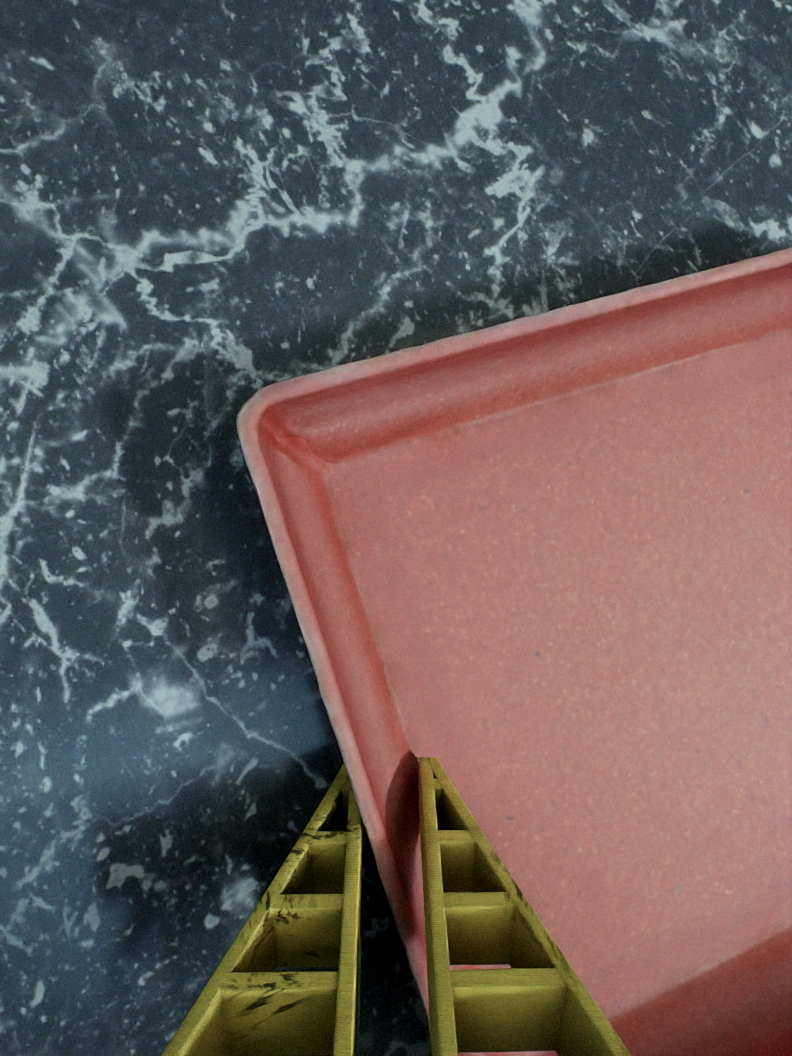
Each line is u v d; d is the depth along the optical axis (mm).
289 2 188
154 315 175
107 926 164
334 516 172
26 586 165
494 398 178
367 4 192
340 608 164
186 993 166
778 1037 170
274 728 174
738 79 214
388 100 191
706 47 213
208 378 177
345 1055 106
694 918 184
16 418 167
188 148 180
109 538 170
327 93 188
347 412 163
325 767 176
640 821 183
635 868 181
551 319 162
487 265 194
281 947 134
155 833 167
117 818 166
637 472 189
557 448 185
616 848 181
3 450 166
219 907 169
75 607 167
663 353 190
